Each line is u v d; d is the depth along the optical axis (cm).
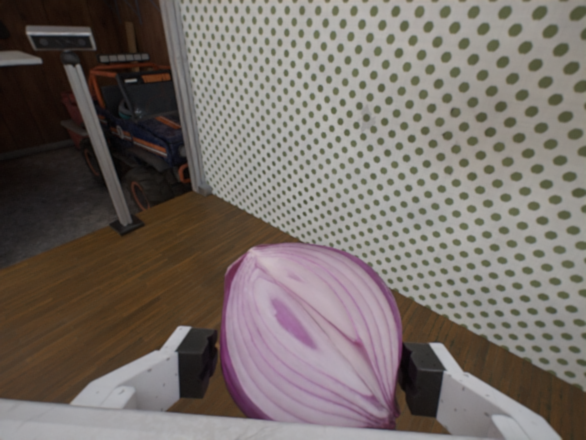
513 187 37.9
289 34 49.5
